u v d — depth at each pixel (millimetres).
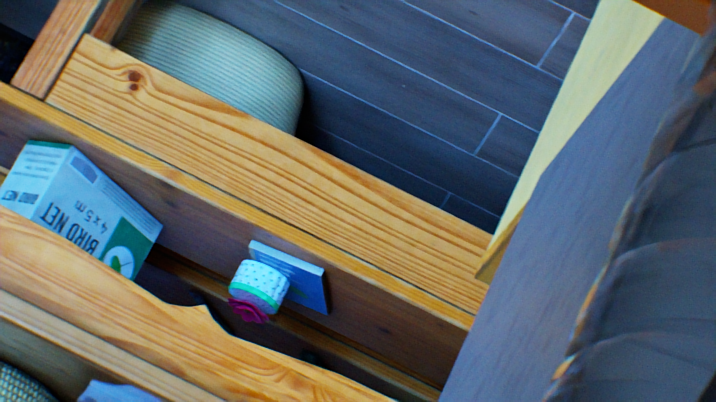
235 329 2870
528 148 2765
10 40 3334
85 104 2376
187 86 2411
